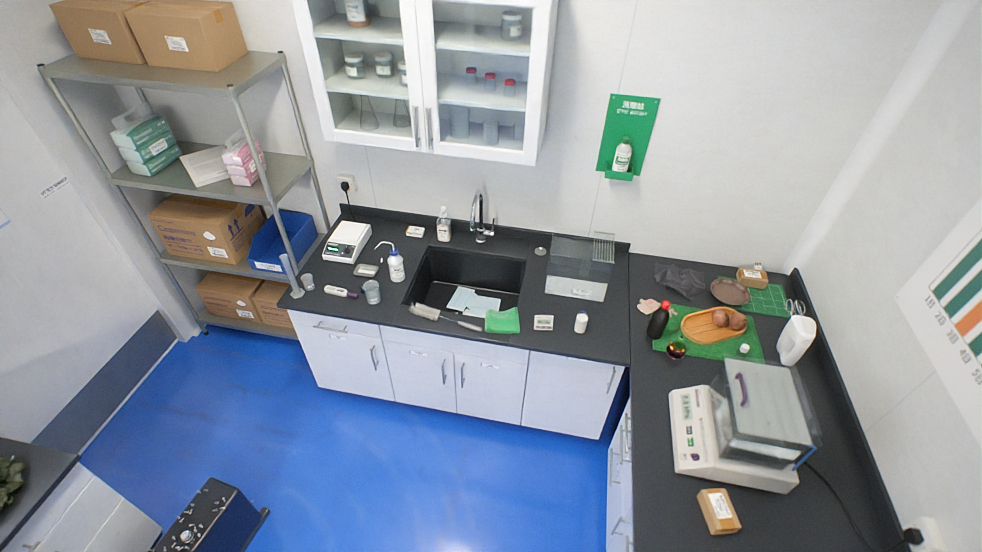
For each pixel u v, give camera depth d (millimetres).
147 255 2645
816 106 1825
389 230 2549
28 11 1914
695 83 1853
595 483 2443
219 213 2471
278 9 1969
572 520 2311
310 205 2678
